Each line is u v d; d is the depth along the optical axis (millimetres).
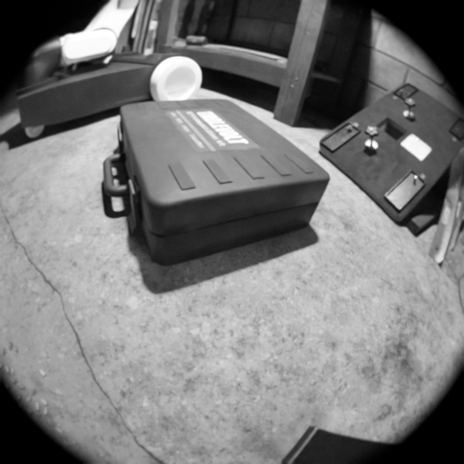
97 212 380
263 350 271
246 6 980
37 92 433
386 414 206
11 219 328
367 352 278
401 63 692
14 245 294
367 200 562
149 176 280
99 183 434
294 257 383
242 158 339
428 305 349
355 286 360
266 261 369
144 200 269
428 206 663
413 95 597
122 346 243
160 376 229
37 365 190
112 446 154
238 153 353
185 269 335
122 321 265
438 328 311
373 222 498
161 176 283
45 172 438
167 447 170
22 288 251
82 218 365
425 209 636
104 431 165
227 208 298
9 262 270
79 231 345
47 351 208
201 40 878
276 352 271
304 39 584
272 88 1265
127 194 367
